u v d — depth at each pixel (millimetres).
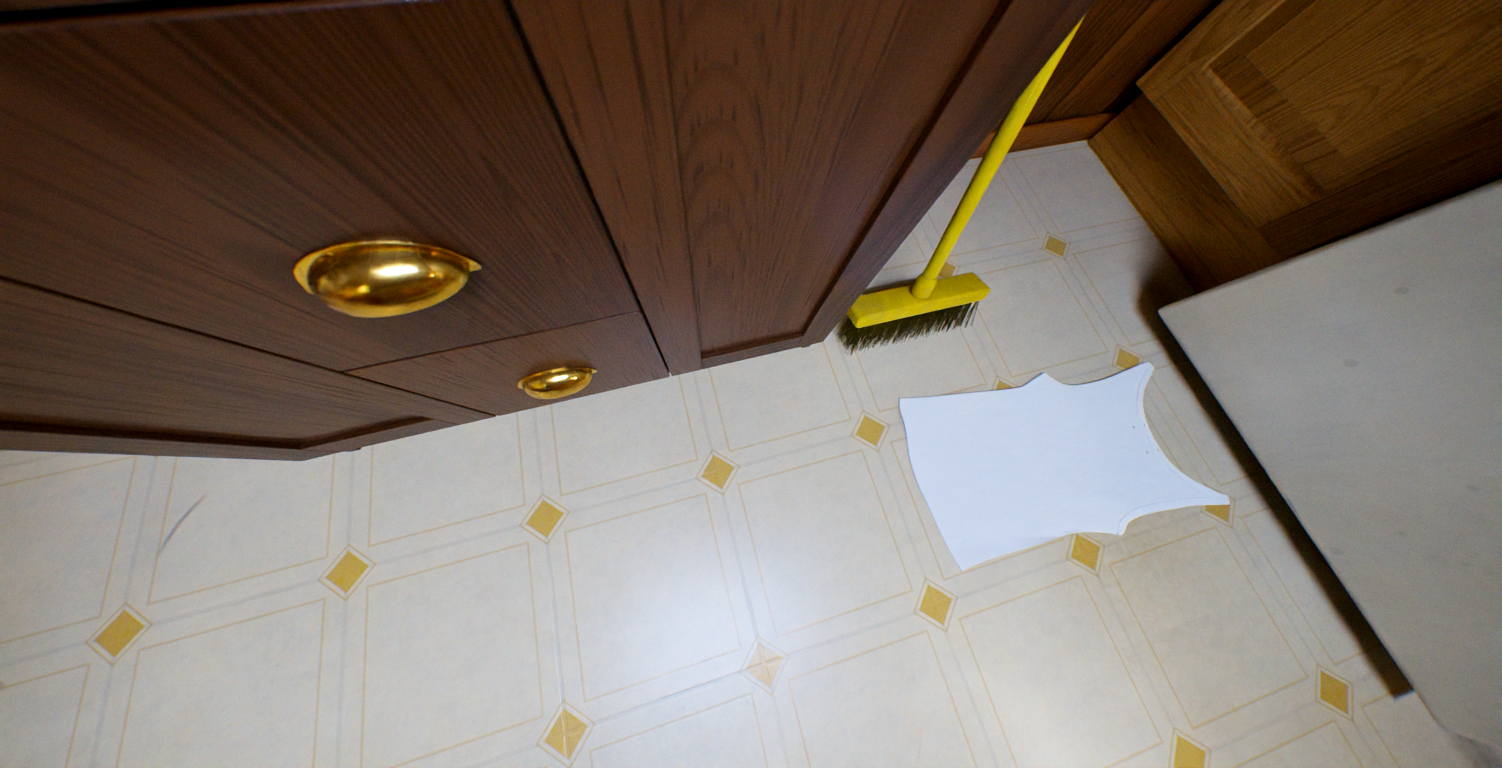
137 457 568
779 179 245
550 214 214
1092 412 683
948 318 674
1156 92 740
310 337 263
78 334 208
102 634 498
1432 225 444
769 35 160
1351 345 517
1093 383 701
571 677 513
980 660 550
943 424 658
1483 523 456
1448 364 454
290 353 275
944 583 580
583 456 609
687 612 547
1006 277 775
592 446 615
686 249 279
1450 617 492
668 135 185
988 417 668
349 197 173
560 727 495
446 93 144
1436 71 482
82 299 190
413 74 135
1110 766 518
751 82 178
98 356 238
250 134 140
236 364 271
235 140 140
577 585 549
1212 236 751
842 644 546
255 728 477
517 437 612
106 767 457
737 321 459
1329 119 564
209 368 267
